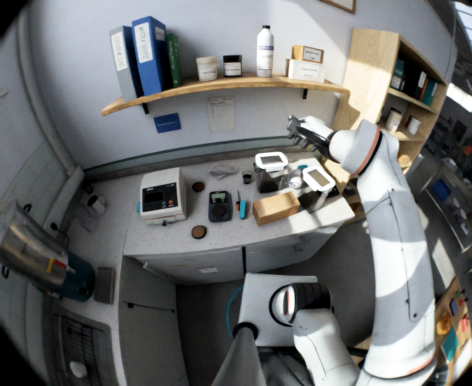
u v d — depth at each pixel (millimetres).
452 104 2741
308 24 547
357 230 1646
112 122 704
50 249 261
